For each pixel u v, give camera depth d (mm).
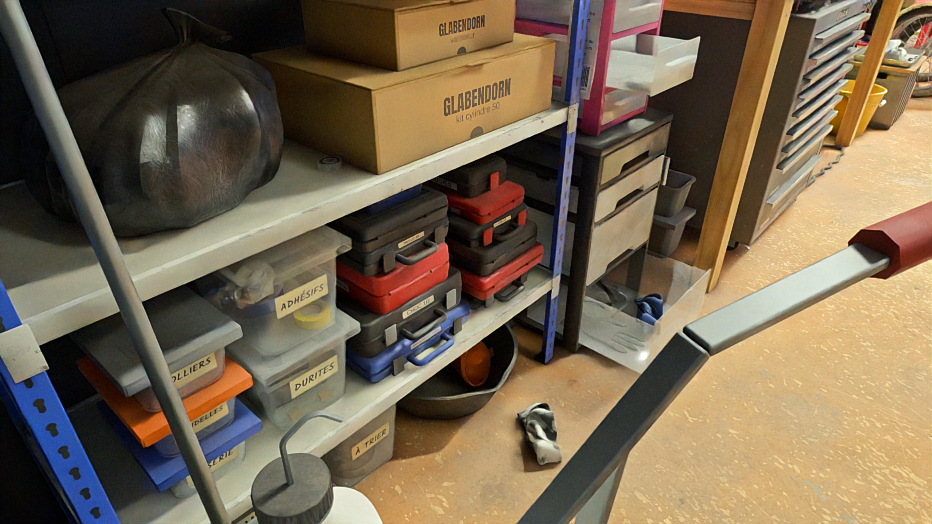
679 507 1257
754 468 1343
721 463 1355
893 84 3207
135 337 626
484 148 1094
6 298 591
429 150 1016
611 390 1554
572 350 1678
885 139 3187
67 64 948
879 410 1498
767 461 1360
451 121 1032
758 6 1514
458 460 1359
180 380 843
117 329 859
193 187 748
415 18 944
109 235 584
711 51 1884
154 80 740
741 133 1665
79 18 938
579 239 1503
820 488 1298
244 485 968
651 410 227
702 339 226
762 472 1334
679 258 2125
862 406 1509
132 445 918
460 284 1280
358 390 1156
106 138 694
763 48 1544
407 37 945
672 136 2081
